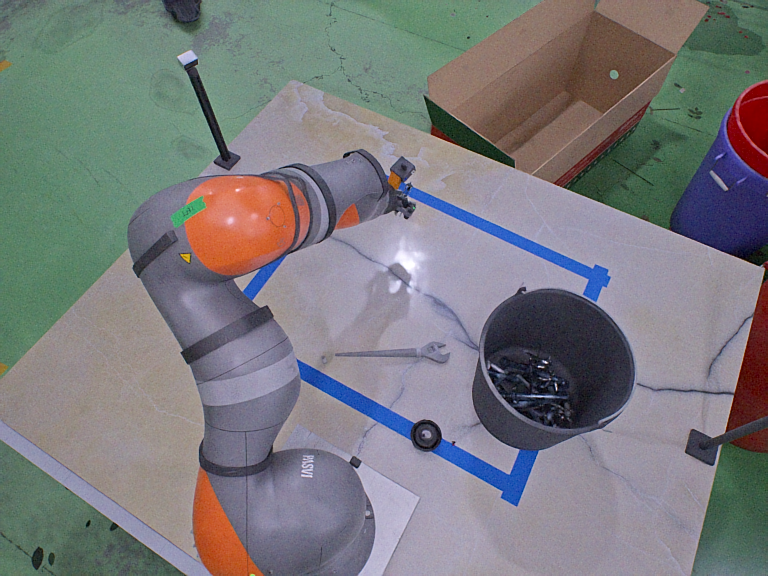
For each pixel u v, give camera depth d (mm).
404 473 1126
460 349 1267
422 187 1518
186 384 1226
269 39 3048
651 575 1030
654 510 1088
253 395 645
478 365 1049
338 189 862
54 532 1760
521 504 1094
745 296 1337
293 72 2905
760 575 1691
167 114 2744
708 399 1204
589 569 1035
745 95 1911
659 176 2523
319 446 1145
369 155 960
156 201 627
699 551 1725
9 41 3044
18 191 2490
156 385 1225
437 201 1492
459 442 1158
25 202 2457
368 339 1281
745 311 1316
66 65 2939
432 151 1588
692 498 1099
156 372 1241
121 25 3116
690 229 2223
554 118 2713
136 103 2786
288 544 665
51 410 1197
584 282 1359
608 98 2649
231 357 639
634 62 2427
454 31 3079
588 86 2694
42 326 2138
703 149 2609
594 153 2381
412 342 1277
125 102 2790
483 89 2171
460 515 1084
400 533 1059
